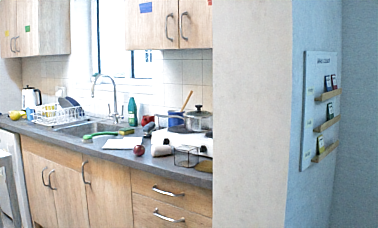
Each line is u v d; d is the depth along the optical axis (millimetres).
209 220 1433
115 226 1852
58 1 2690
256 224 1233
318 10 1238
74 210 2102
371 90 1485
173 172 1461
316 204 1456
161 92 2269
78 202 2053
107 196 1850
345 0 1491
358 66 1507
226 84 1227
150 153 1721
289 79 1080
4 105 3373
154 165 1537
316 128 1264
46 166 2236
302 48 1128
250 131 1196
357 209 1596
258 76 1146
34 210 2499
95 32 2898
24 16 2704
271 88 1123
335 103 1521
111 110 2611
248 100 1183
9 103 3417
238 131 1225
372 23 1433
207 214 1434
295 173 1188
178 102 2193
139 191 1677
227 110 1241
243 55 1168
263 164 1182
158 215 1558
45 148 2210
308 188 1331
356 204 1597
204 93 2060
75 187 2045
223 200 1310
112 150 1777
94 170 1887
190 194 1476
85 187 1977
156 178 1589
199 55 2041
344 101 1574
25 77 3455
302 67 1141
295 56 1083
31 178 2430
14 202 1751
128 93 2466
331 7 1373
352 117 1560
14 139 2463
